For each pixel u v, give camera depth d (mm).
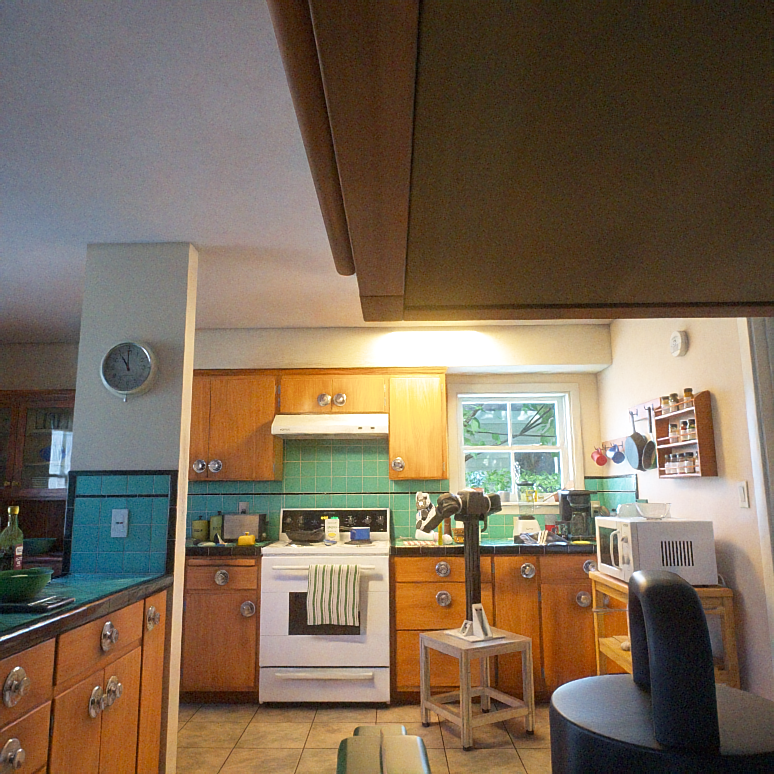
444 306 278
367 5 103
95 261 2756
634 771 154
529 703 3165
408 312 281
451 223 192
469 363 4162
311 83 140
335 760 2863
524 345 4175
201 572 3697
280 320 4041
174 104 1781
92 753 1857
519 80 125
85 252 2873
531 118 138
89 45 1541
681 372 3148
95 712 1873
